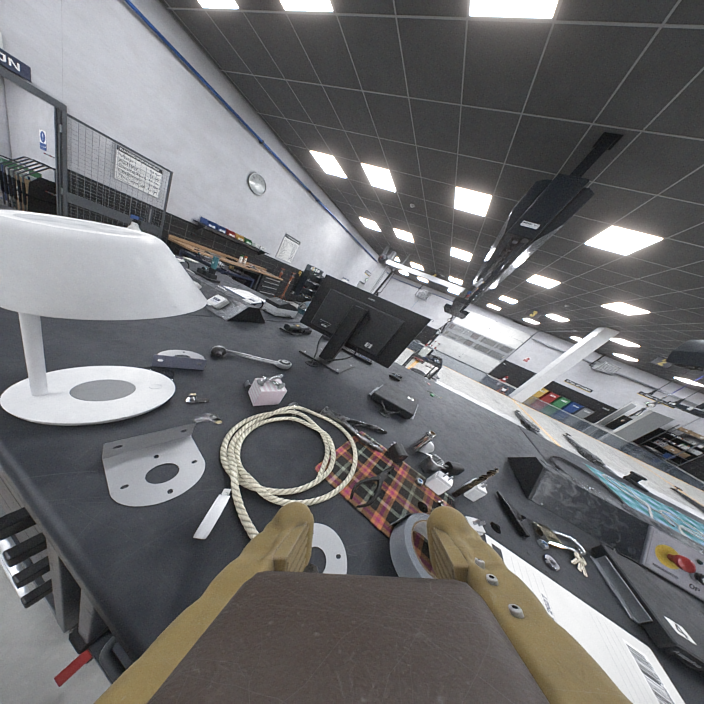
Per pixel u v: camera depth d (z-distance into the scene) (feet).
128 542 0.746
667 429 31.349
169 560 0.746
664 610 1.299
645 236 8.289
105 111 8.104
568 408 34.224
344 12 5.555
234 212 13.713
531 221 6.461
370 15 5.384
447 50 5.411
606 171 6.601
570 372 34.321
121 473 0.917
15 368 1.159
